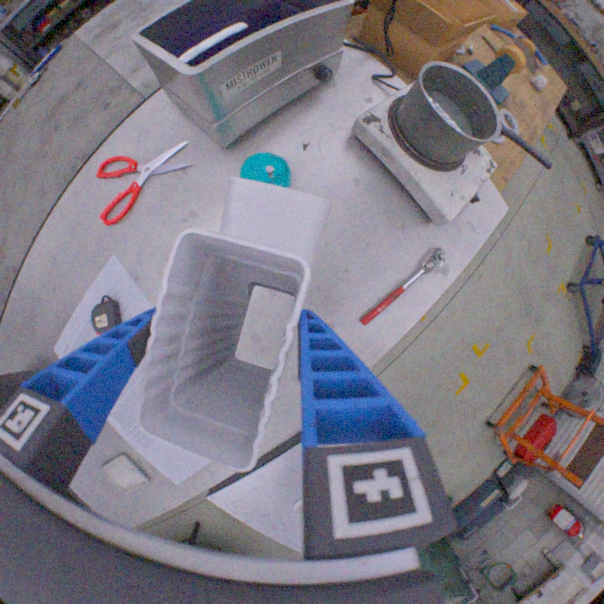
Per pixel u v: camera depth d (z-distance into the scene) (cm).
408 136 32.4
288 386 42.8
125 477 42.7
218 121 30.9
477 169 35.3
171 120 38.3
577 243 140.4
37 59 83.2
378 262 41.9
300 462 52.7
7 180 35.7
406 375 138.2
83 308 40.0
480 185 35.6
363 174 40.7
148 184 39.1
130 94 36.9
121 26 33.8
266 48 21.9
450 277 42.7
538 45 96.7
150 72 36.7
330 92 39.2
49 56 30.5
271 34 19.8
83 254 39.3
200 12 21.3
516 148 51.5
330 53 29.9
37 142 35.7
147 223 39.6
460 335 138.3
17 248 37.7
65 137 36.6
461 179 35.3
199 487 43.8
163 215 39.7
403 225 41.7
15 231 37.3
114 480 42.5
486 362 141.1
